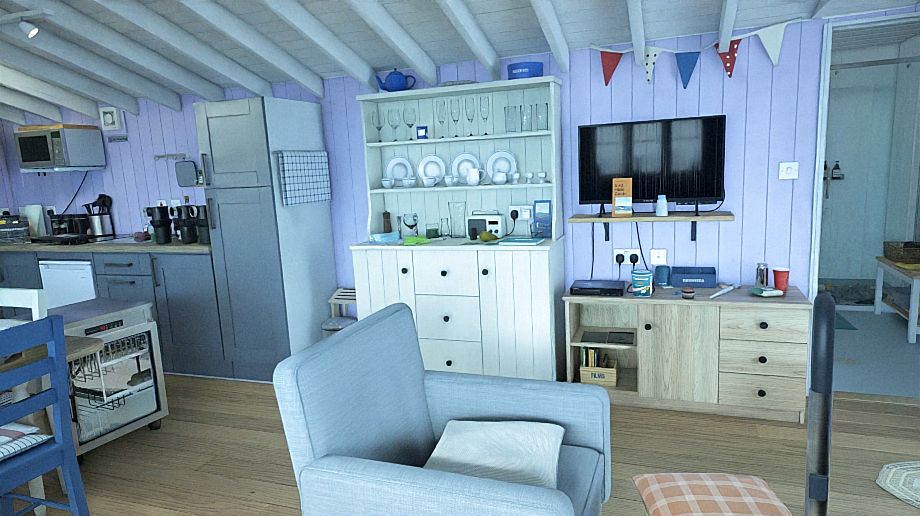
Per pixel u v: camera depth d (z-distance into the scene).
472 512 1.321
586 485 1.631
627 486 2.383
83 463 2.839
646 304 2.981
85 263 4.044
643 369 3.044
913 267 4.003
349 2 2.671
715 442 2.707
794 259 3.070
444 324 3.340
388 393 1.835
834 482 2.354
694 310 2.906
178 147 4.344
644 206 3.279
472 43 3.002
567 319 3.158
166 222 3.847
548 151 3.384
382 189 3.603
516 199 3.499
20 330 1.838
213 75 3.888
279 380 1.485
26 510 2.090
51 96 4.216
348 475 1.449
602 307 3.434
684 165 3.034
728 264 3.183
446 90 3.310
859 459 2.514
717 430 2.821
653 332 2.993
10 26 3.209
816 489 0.892
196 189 4.355
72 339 2.224
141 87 3.962
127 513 2.394
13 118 4.747
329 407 1.559
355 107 3.790
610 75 3.190
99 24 3.247
